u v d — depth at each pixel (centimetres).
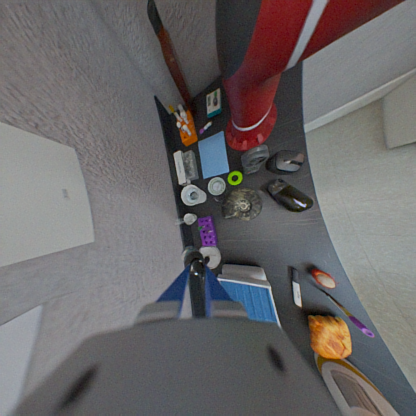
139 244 30.2
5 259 17.0
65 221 20.3
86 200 22.7
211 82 53.0
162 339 5.8
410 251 94.8
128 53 44.0
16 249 17.5
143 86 47.1
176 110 58.1
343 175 101.7
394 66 78.7
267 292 33.4
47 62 25.3
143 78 48.5
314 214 38.0
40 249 18.5
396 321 99.3
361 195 99.1
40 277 18.4
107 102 31.8
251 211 41.3
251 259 45.8
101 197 24.7
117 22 40.0
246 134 39.6
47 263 18.8
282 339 6.6
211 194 51.9
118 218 26.7
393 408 35.2
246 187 45.7
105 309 23.3
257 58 16.7
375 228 97.8
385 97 96.5
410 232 94.3
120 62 40.1
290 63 17.3
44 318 18.7
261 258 44.3
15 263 17.4
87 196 22.9
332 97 81.8
